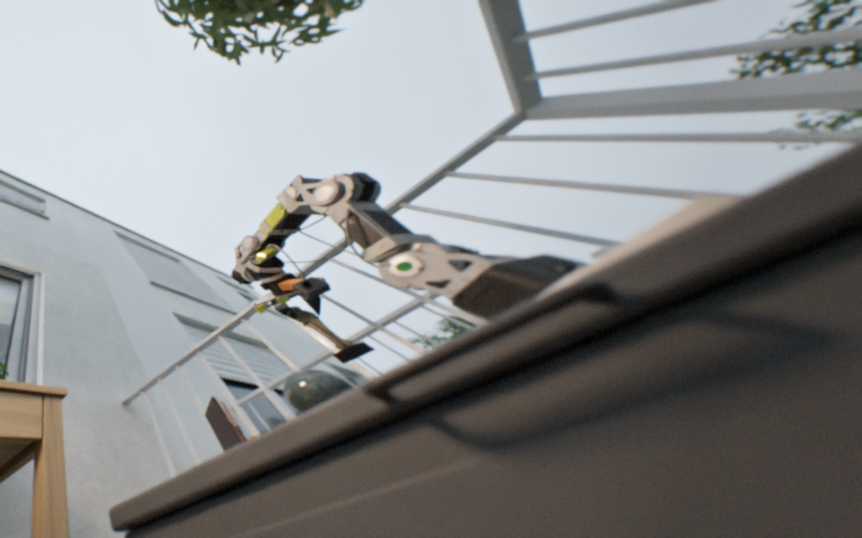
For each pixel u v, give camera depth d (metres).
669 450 0.139
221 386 0.849
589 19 0.423
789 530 0.115
